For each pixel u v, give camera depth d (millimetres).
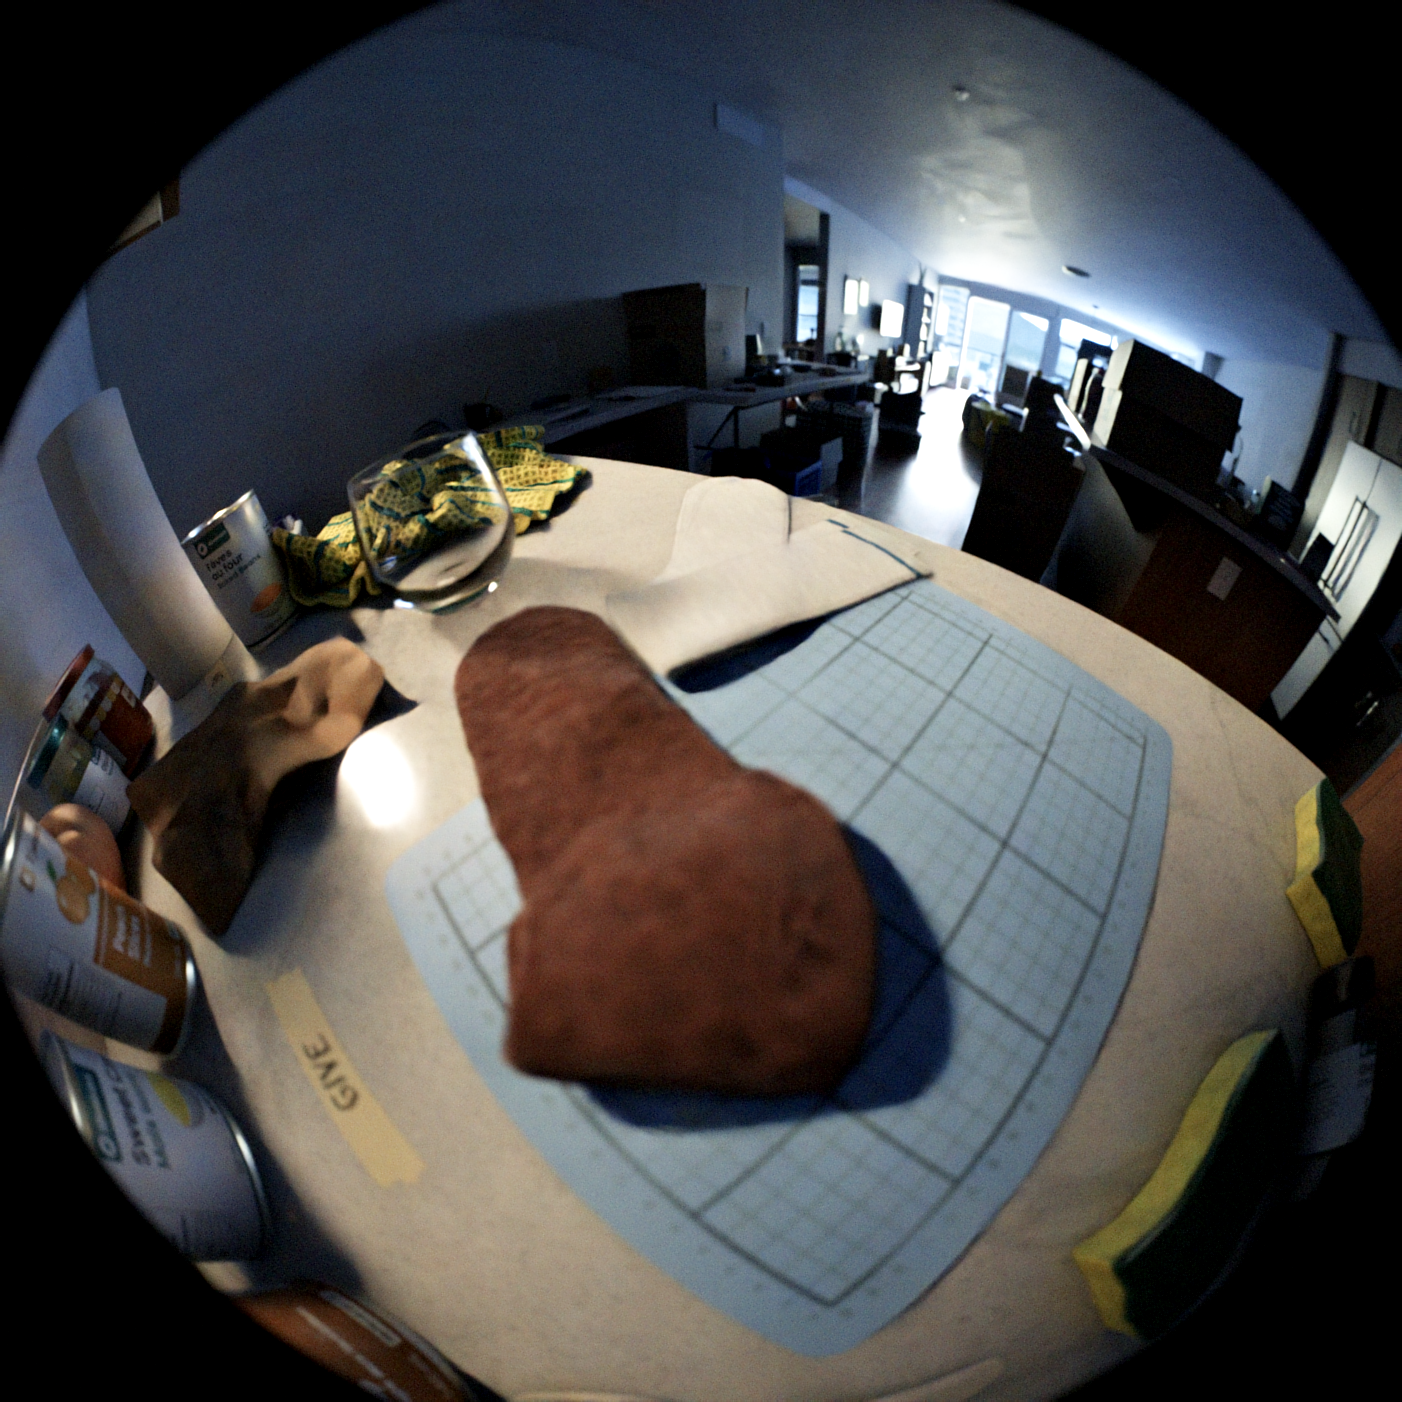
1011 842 132
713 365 1495
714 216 1387
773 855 111
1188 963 90
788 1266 52
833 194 2297
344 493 992
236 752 131
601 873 111
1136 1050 77
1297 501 417
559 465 352
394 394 954
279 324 495
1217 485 635
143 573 134
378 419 958
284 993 91
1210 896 104
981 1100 79
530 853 124
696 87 658
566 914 100
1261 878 100
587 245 1101
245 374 501
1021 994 98
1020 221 1739
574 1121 82
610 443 1489
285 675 176
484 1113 81
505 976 108
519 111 437
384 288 687
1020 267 3204
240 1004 82
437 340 954
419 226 610
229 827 118
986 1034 92
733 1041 78
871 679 184
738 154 1143
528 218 852
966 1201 59
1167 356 452
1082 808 137
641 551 264
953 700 175
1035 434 2830
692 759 152
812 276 6899
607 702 164
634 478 356
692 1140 80
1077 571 1561
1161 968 93
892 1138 76
